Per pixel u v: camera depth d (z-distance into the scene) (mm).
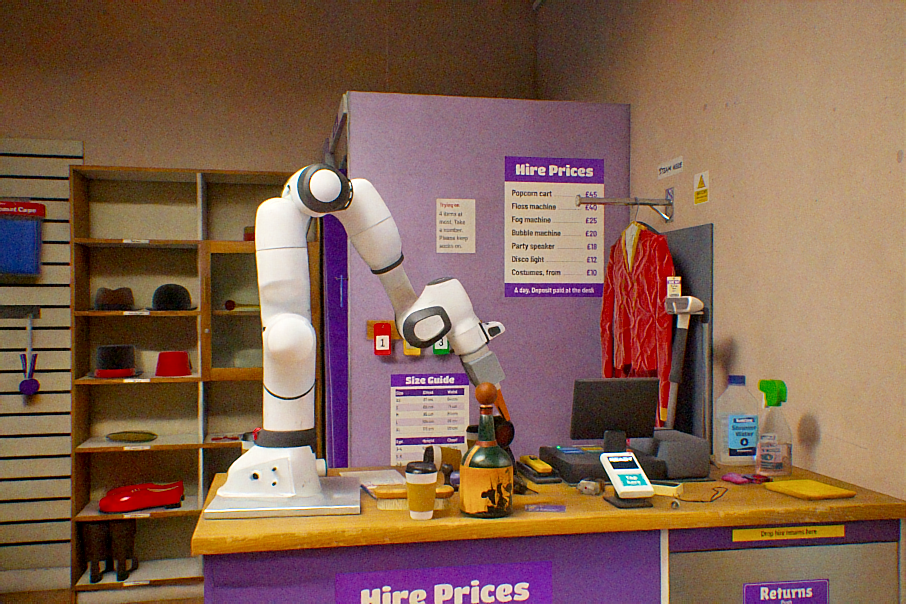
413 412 3254
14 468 4130
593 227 3385
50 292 4151
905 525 1934
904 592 1936
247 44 4333
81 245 4023
